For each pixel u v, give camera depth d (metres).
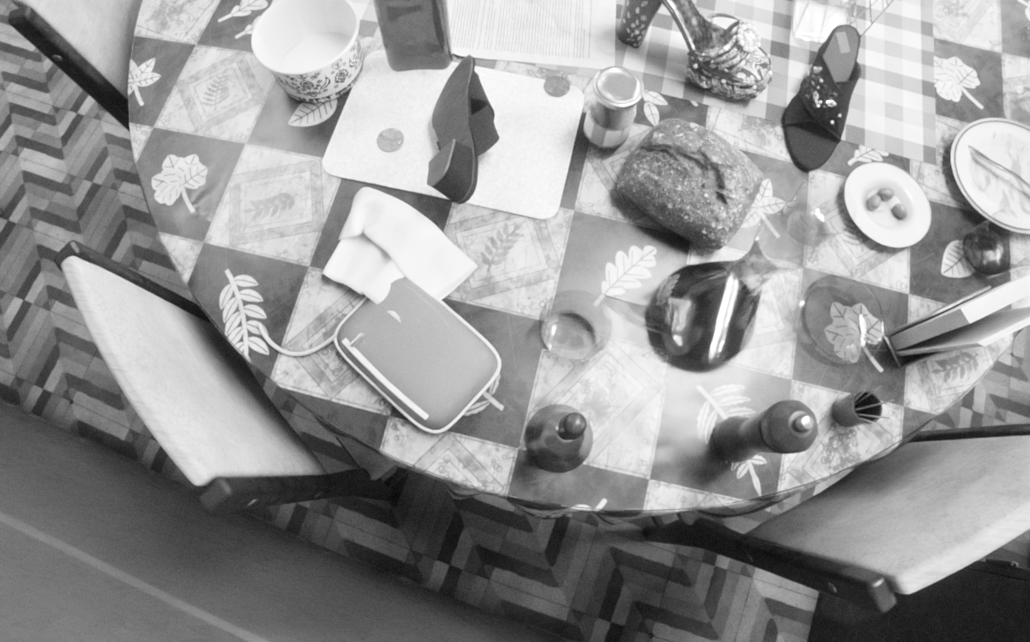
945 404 0.678
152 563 0.759
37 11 0.682
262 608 0.769
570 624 1.293
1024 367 1.456
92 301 0.548
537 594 1.313
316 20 0.799
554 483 0.656
